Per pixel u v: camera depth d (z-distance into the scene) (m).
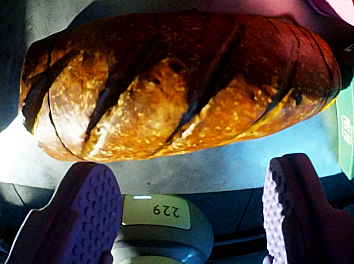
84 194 0.052
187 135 0.117
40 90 0.109
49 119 0.111
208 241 0.444
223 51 0.106
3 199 1.531
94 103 0.101
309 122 0.213
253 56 0.106
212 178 0.241
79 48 0.105
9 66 0.145
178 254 0.386
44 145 0.129
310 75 0.112
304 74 0.111
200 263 0.433
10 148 0.194
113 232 0.065
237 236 2.041
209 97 0.106
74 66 0.104
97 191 0.058
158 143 0.118
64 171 0.219
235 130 0.118
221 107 0.107
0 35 0.124
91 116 0.103
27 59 0.111
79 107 0.104
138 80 0.102
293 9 0.145
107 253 0.055
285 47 0.109
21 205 1.574
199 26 0.109
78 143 0.117
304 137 0.224
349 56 0.148
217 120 0.111
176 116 0.105
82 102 0.103
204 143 0.131
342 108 0.189
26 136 0.189
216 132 0.119
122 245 0.371
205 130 0.115
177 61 0.102
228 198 1.645
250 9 0.147
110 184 0.067
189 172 0.233
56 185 0.230
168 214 0.410
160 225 0.391
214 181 0.244
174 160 0.222
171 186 0.242
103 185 0.063
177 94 0.102
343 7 0.093
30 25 0.130
